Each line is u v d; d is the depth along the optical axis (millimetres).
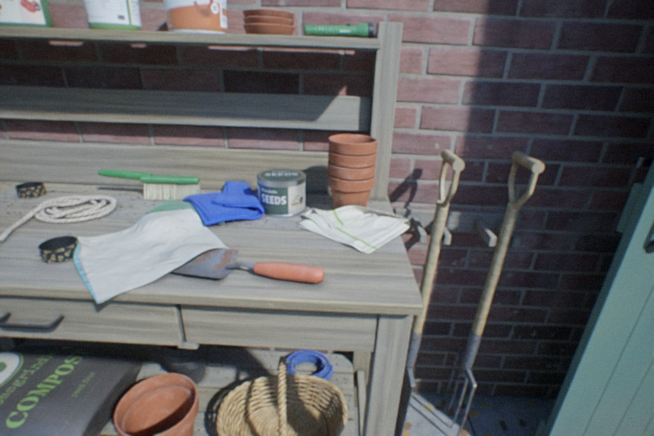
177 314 647
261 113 992
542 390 1431
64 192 1026
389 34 873
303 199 937
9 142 1049
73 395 991
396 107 1013
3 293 608
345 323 649
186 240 770
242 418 1070
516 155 973
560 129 1024
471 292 1252
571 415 1046
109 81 1007
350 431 1060
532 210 1127
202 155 1045
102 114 1006
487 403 1423
